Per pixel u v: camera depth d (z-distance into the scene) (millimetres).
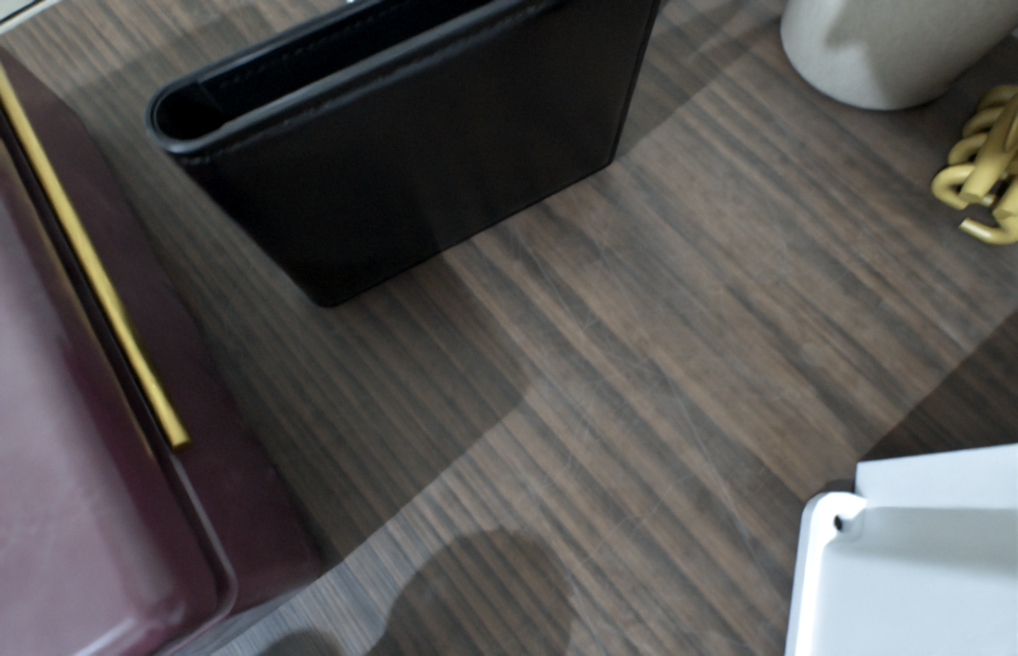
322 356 162
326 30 101
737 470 149
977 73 186
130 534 82
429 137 119
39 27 205
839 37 165
